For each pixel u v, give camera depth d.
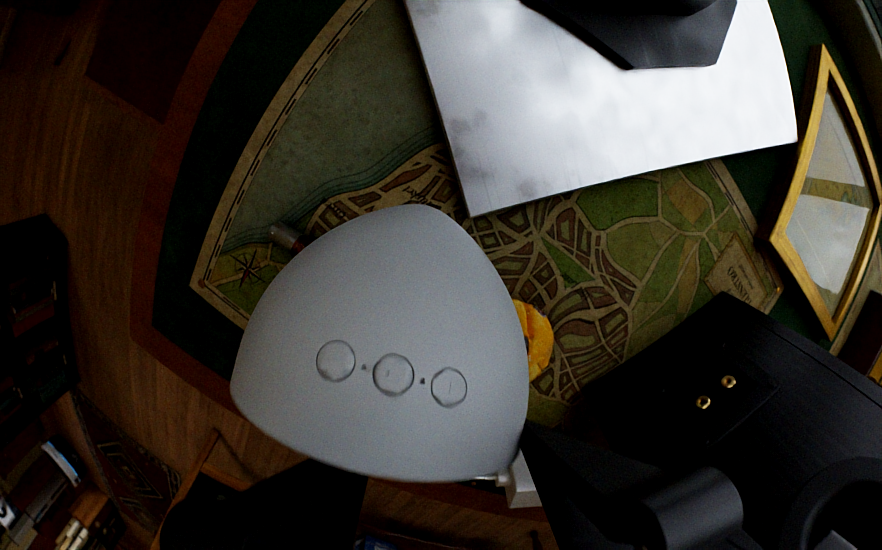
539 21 0.159
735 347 0.185
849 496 0.052
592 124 0.181
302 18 0.158
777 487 0.090
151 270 0.205
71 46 0.463
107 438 1.102
